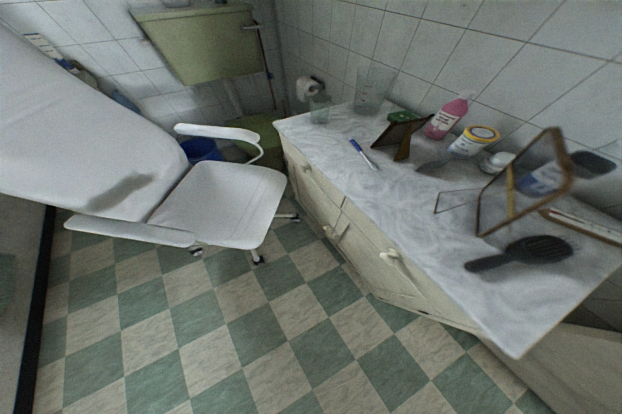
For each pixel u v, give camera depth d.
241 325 0.922
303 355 0.854
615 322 0.552
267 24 1.092
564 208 0.441
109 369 0.829
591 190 0.444
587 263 0.366
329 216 0.818
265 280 1.044
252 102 1.464
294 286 1.025
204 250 1.148
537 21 0.376
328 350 0.864
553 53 0.382
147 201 0.728
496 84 0.477
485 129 0.491
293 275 1.059
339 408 0.756
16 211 1.114
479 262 0.352
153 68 1.037
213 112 1.396
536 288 0.340
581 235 0.400
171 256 1.127
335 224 0.780
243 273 1.067
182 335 0.900
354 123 0.651
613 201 0.426
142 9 0.810
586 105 0.384
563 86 0.394
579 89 0.380
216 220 0.713
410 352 0.858
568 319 0.662
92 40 0.861
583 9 0.331
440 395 0.776
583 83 0.373
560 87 0.398
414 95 0.668
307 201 1.034
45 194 0.482
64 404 0.767
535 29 0.383
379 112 0.692
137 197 0.679
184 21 0.816
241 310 0.960
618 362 0.433
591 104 0.379
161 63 1.034
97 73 0.958
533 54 0.403
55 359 0.850
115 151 0.597
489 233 0.354
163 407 0.761
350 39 0.755
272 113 1.632
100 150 0.565
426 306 0.482
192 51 0.914
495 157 0.476
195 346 0.875
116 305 0.976
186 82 1.014
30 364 0.820
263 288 1.020
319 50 0.938
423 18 0.524
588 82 0.367
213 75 1.041
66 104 0.520
